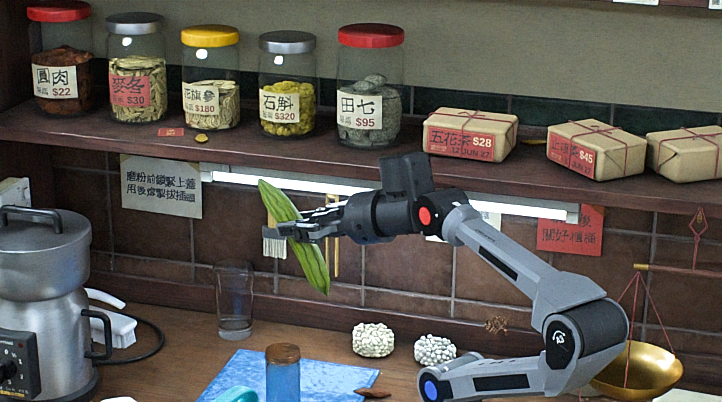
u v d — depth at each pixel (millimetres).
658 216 1886
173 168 2088
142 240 2162
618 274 1936
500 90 1886
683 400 1892
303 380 1927
